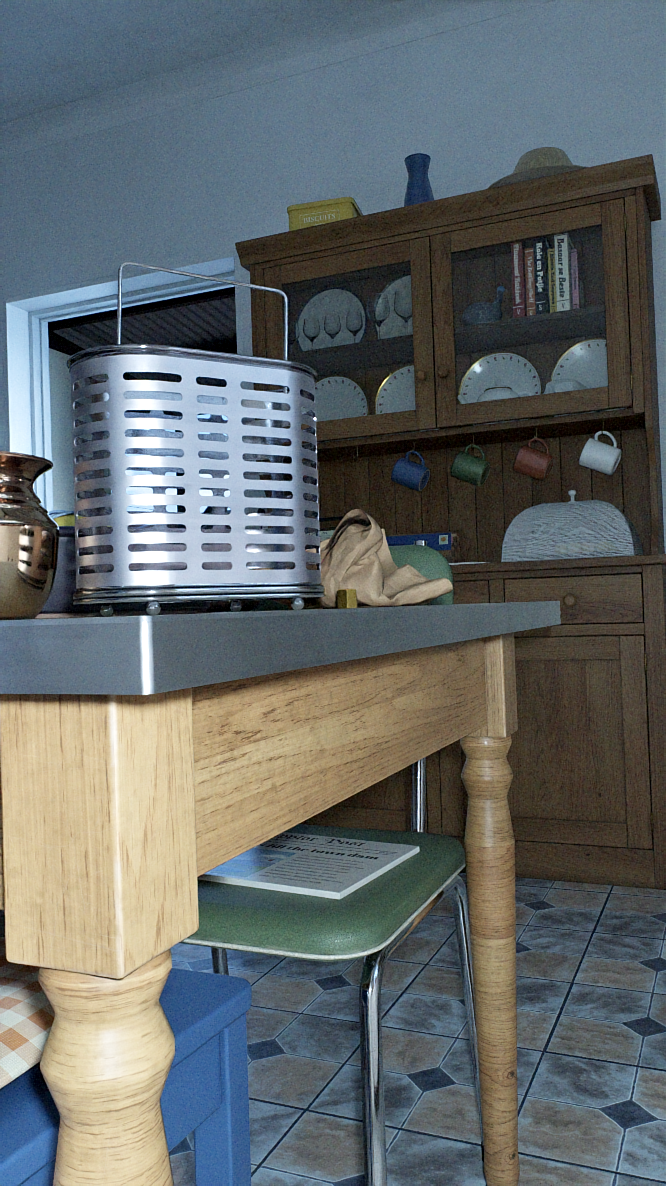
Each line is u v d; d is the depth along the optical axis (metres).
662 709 2.388
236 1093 0.731
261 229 3.364
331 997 1.796
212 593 0.564
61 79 3.446
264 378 0.591
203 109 3.464
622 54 2.868
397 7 3.088
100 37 3.204
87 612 0.789
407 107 3.145
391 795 2.685
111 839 0.406
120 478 0.550
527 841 2.526
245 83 3.387
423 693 0.878
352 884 0.981
